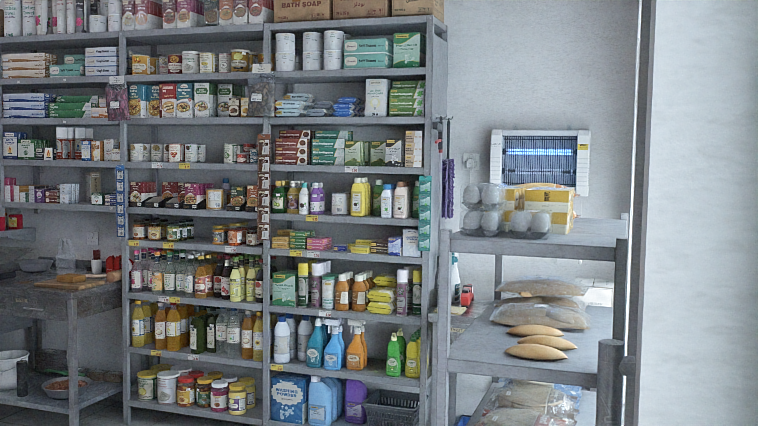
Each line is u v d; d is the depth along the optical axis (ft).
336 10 12.176
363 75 12.022
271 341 13.357
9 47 15.086
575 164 11.653
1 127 14.651
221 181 14.221
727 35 1.245
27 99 14.386
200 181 14.377
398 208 12.011
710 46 1.254
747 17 1.233
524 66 12.177
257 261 13.436
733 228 1.262
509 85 12.279
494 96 12.374
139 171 14.831
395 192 12.023
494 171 12.059
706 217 1.275
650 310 1.315
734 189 1.257
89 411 14.770
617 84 11.716
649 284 1.313
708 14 1.252
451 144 12.673
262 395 14.244
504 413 6.392
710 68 1.257
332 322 12.582
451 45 12.556
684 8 1.264
